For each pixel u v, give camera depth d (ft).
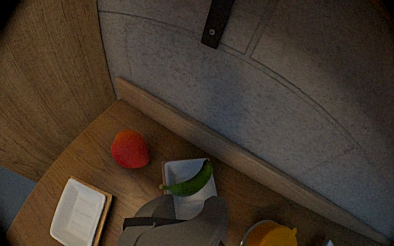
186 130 0.960
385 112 0.261
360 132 0.389
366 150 0.406
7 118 0.307
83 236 0.461
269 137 0.720
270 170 0.834
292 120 0.574
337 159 0.551
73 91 0.753
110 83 1.091
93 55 0.760
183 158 0.979
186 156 0.994
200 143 0.993
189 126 0.908
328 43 0.289
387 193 0.400
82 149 0.790
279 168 0.858
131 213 0.684
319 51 0.326
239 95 0.634
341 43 0.260
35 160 0.581
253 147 0.842
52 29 0.372
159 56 0.677
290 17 0.305
